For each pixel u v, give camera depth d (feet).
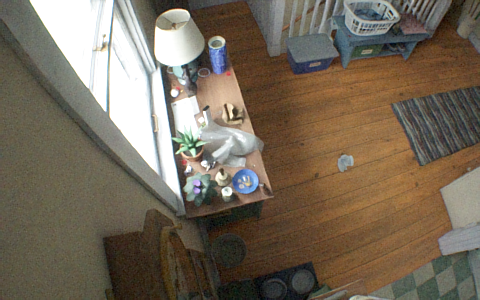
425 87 8.857
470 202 5.948
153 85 5.187
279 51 9.046
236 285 5.466
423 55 9.526
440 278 6.214
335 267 6.567
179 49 4.358
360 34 7.640
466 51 9.891
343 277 6.450
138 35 4.360
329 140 7.981
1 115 0.831
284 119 8.248
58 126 1.357
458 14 9.897
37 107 1.147
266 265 6.630
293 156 7.789
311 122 8.210
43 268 0.882
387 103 8.522
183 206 4.295
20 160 0.934
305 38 8.480
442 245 6.467
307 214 7.145
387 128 8.148
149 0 6.496
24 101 1.026
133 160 2.582
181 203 4.293
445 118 8.324
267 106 8.422
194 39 4.419
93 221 1.532
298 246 6.815
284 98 8.538
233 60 9.148
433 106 8.510
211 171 4.849
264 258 6.704
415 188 7.360
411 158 7.743
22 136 0.979
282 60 9.150
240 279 6.488
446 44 9.946
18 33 0.903
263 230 6.991
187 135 4.386
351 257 6.656
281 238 6.905
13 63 0.937
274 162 7.721
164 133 4.773
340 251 6.732
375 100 8.557
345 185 7.444
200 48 4.631
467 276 6.126
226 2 10.411
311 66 8.591
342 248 6.761
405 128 8.123
